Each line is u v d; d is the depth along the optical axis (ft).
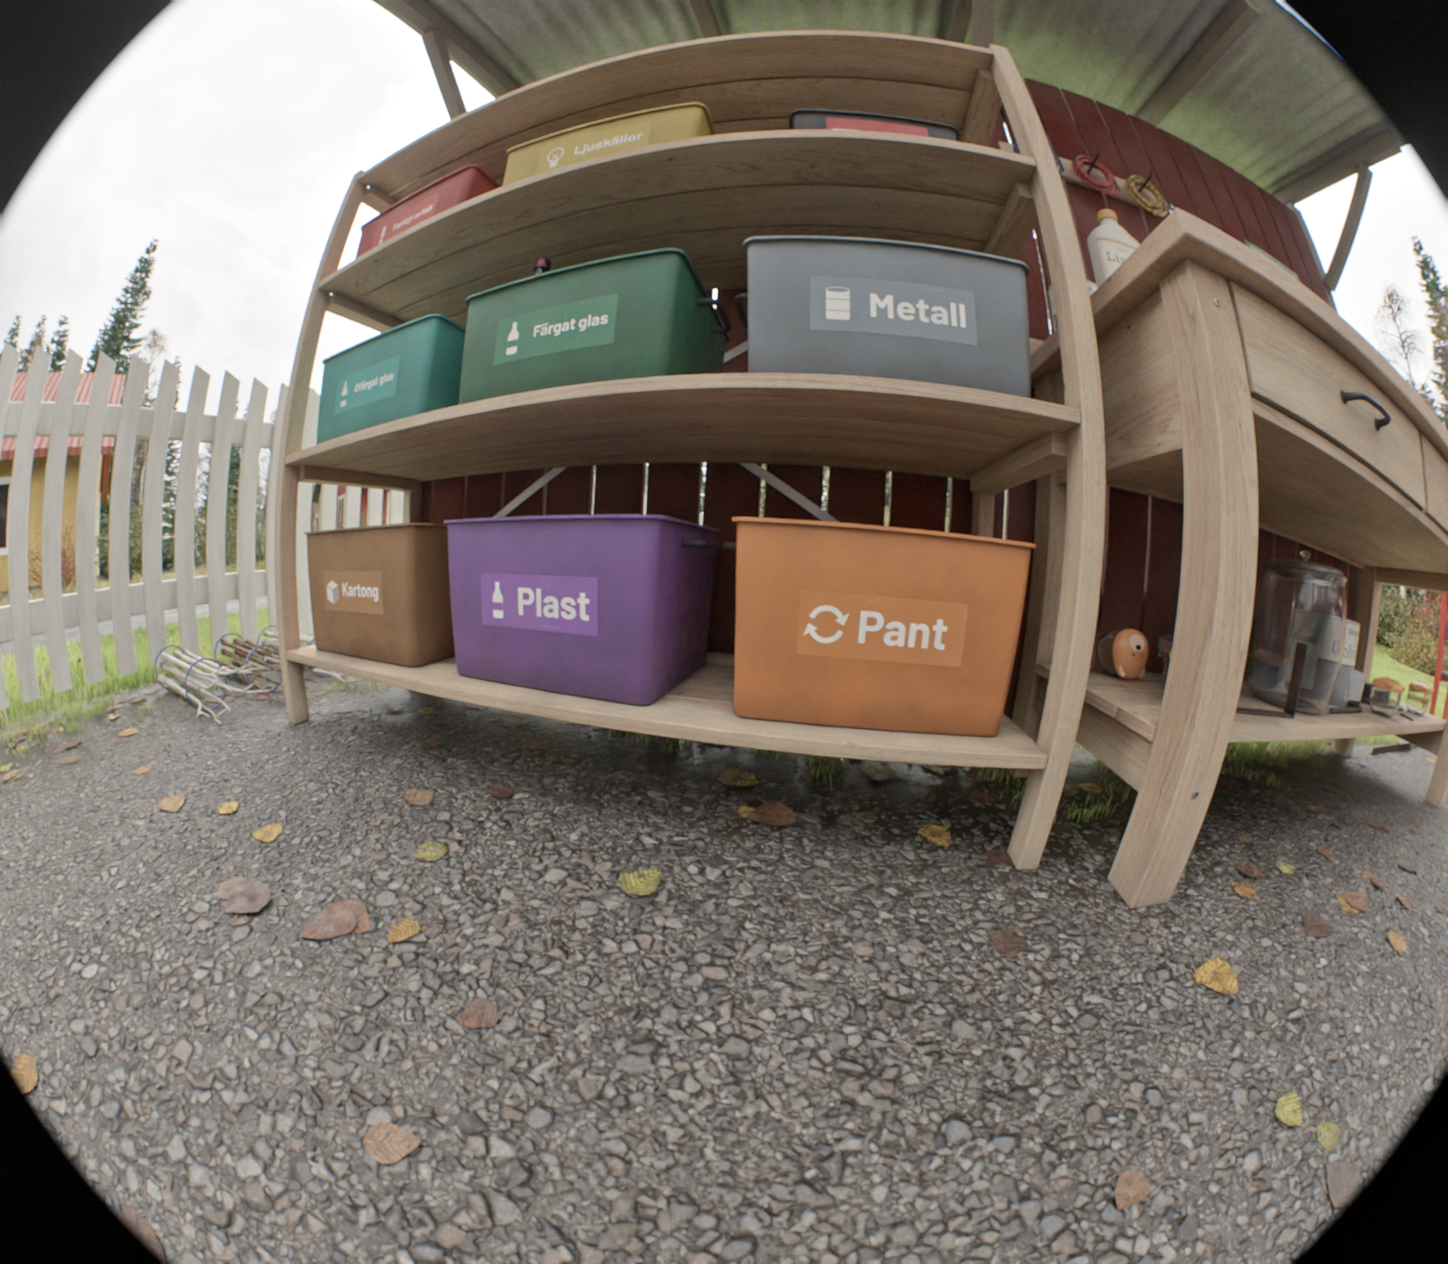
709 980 1.158
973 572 1.644
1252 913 0.919
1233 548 0.986
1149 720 1.416
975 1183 0.457
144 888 0.666
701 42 1.239
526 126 1.786
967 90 1.309
